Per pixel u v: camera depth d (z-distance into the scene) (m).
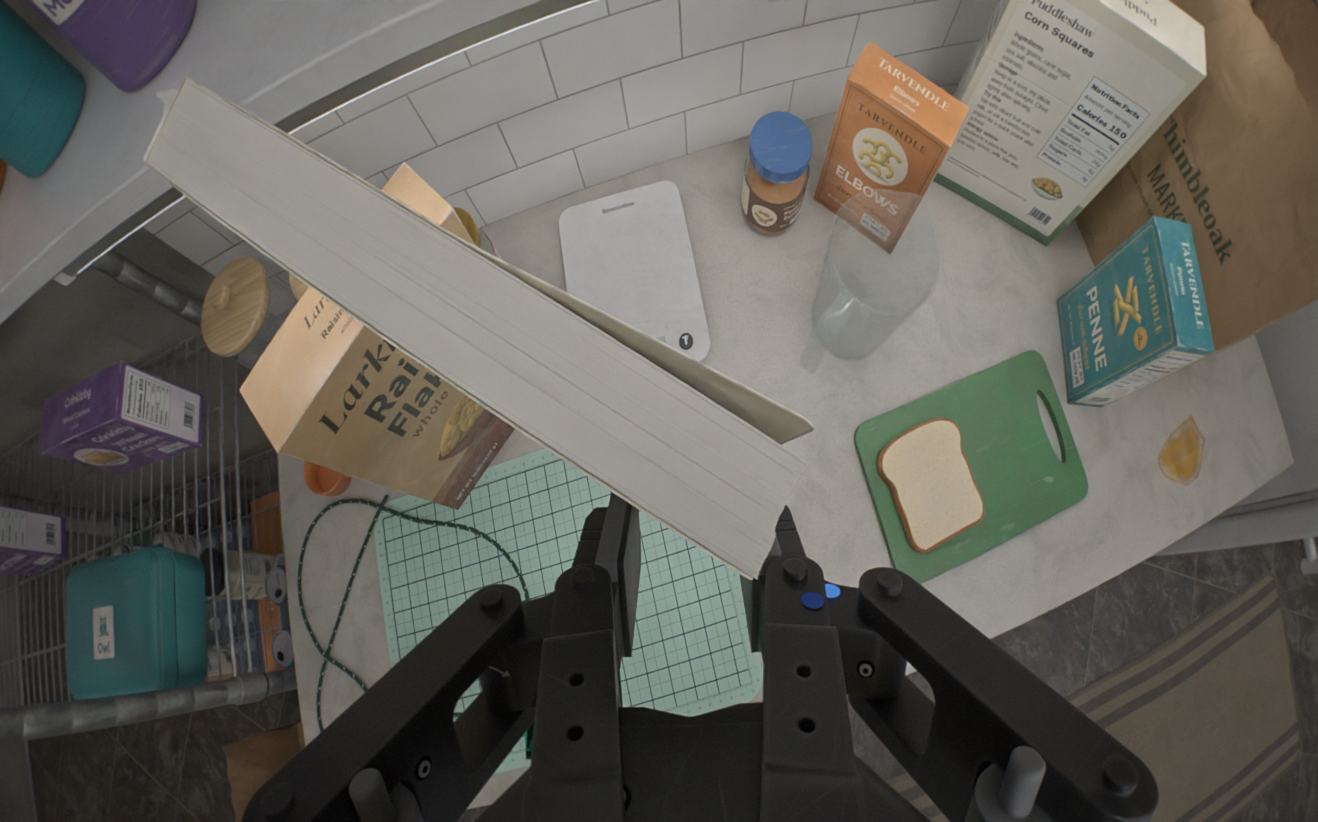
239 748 1.204
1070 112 0.471
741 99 0.637
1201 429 0.568
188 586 0.537
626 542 0.120
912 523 0.563
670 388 0.083
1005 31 0.449
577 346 0.084
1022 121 0.517
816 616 0.092
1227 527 0.712
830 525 0.593
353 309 0.085
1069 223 0.640
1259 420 0.560
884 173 0.555
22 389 0.595
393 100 0.491
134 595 0.486
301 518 0.648
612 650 0.081
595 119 0.603
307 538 0.638
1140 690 1.279
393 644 0.604
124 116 0.219
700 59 0.566
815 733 0.065
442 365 0.084
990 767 0.070
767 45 0.570
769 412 0.088
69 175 0.218
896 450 0.580
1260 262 0.378
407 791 0.074
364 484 0.650
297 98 0.217
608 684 0.075
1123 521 0.559
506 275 0.085
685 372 0.092
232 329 0.519
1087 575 0.552
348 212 0.086
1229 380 0.576
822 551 0.588
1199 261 0.458
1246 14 0.321
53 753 1.507
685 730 0.075
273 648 0.834
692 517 0.082
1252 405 0.565
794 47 0.581
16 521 0.520
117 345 0.629
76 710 0.330
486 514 0.626
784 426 0.092
